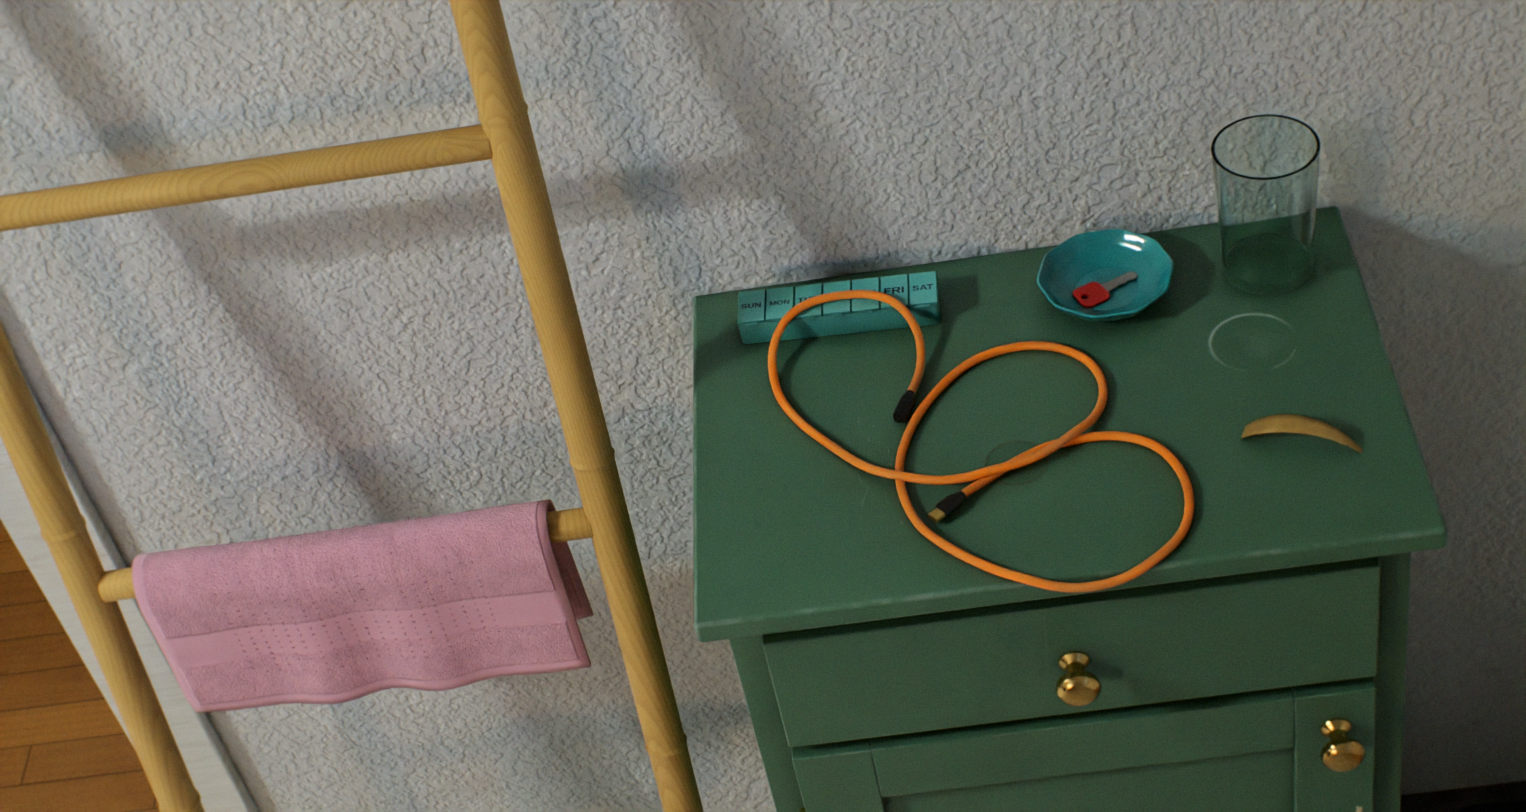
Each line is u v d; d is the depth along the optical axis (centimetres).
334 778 218.4
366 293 176.5
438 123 165.5
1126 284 169.2
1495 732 218.7
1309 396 158.4
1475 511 197.2
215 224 171.4
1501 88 166.1
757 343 171.8
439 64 162.0
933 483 156.8
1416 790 224.7
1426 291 179.5
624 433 187.7
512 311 178.2
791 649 156.2
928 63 163.1
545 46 161.2
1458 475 194.0
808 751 165.1
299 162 154.5
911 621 155.1
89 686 264.8
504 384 183.5
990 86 164.7
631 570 173.3
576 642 178.3
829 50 162.1
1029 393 163.1
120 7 157.9
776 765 168.1
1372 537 148.2
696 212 171.9
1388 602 157.5
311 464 189.2
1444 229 175.2
